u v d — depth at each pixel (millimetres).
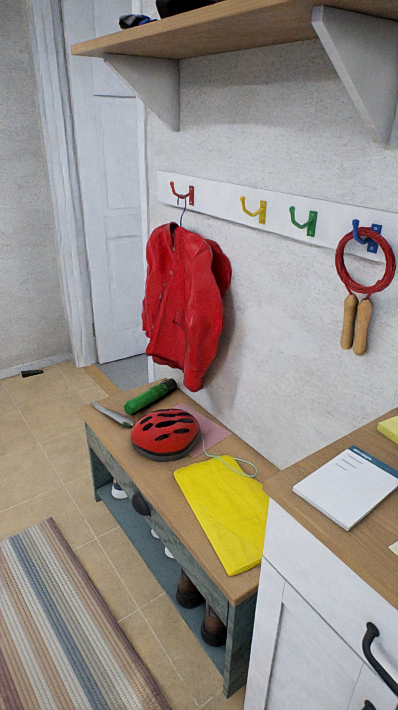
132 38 928
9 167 2261
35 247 2490
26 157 2288
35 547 1620
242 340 1340
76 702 1195
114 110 2262
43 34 2007
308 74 920
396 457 804
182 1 922
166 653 1316
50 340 2764
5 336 2589
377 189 862
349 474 751
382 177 848
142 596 1470
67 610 1415
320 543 683
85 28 2050
